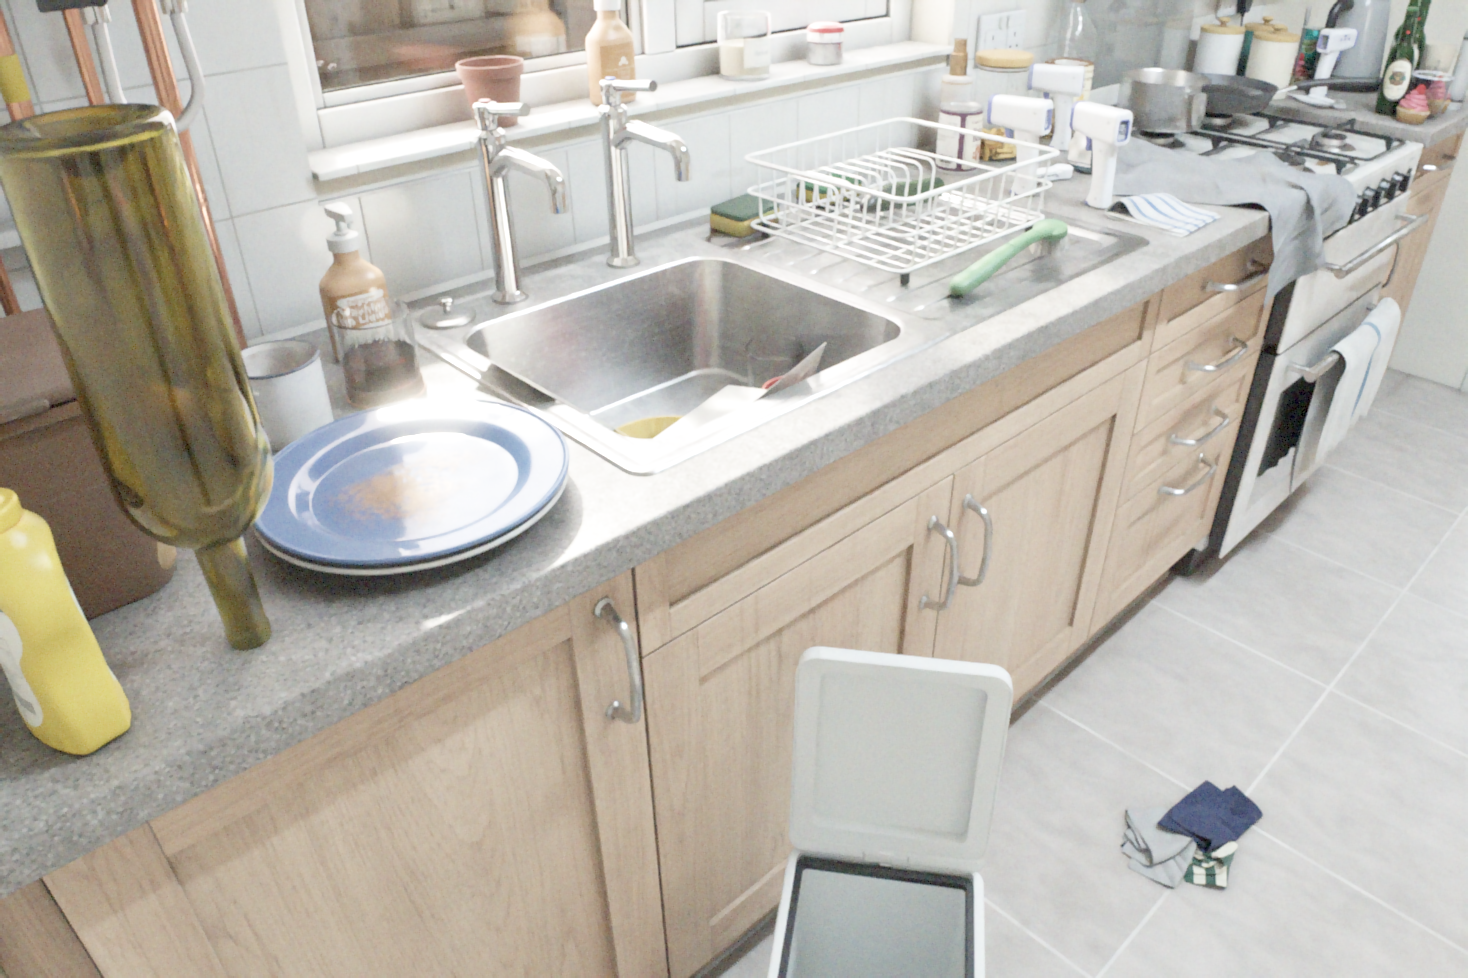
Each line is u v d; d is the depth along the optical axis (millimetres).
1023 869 1629
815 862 1216
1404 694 1948
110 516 731
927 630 1400
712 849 1245
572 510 880
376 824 847
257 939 805
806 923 1285
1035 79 1855
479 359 1136
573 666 939
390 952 919
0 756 639
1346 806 1720
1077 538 1670
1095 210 1590
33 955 689
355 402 1044
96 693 629
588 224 1449
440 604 772
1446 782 1758
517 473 898
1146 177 1686
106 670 637
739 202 1516
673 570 988
